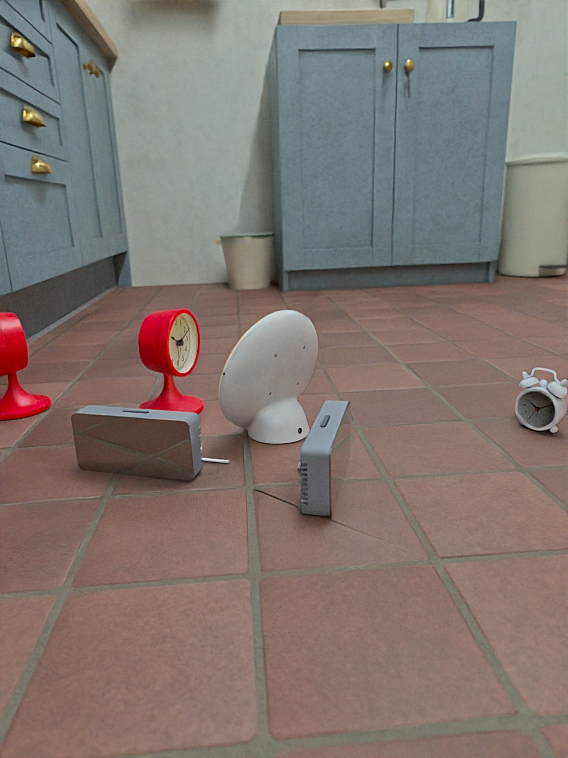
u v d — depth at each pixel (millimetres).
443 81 1895
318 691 352
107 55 2121
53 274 1369
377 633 397
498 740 317
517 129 2354
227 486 618
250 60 2200
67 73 1624
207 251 2393
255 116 2258
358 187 1970
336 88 1874
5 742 326
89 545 517
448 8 1963
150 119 2231
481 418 789
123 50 2156
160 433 623
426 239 2041
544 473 622
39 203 1323
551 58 2287
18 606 439
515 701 342
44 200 1359
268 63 2180
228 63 2197
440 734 322
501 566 466
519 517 537
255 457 688
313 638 395
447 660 372
